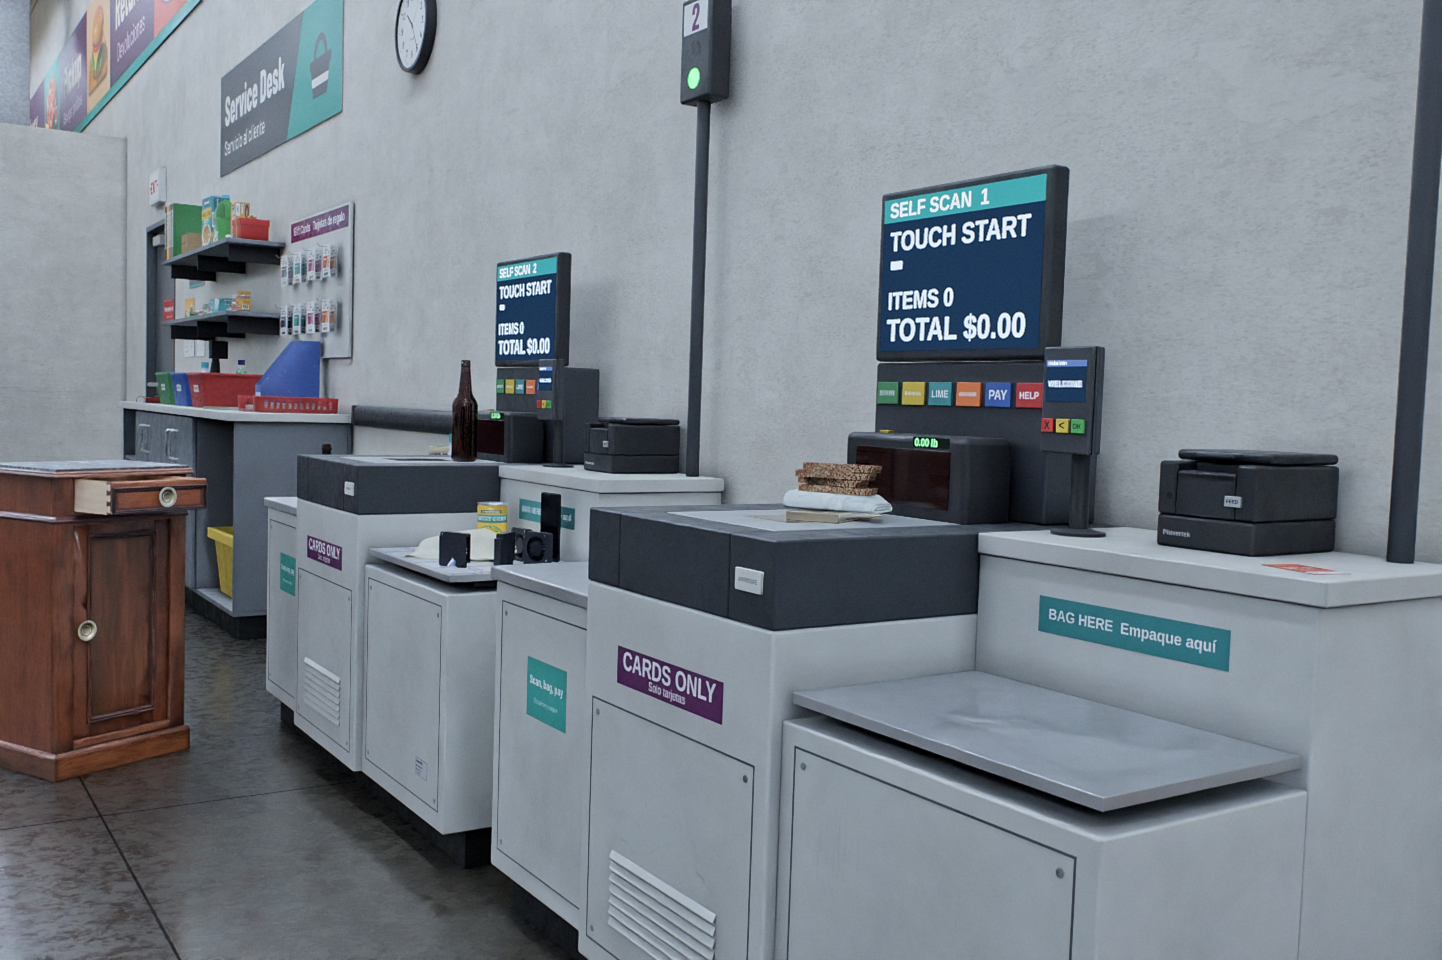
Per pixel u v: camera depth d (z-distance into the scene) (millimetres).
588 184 3639
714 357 3109
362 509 3119
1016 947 1368
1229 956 1403
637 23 3404
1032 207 2040
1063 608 1761
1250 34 1908
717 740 1807
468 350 4365
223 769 3447
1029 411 2061
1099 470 2146
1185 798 1420
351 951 2352
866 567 1777
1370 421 1761
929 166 2481
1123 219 2102
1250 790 1459
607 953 2079
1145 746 1481
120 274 9889
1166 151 2032
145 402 6748
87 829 2951
